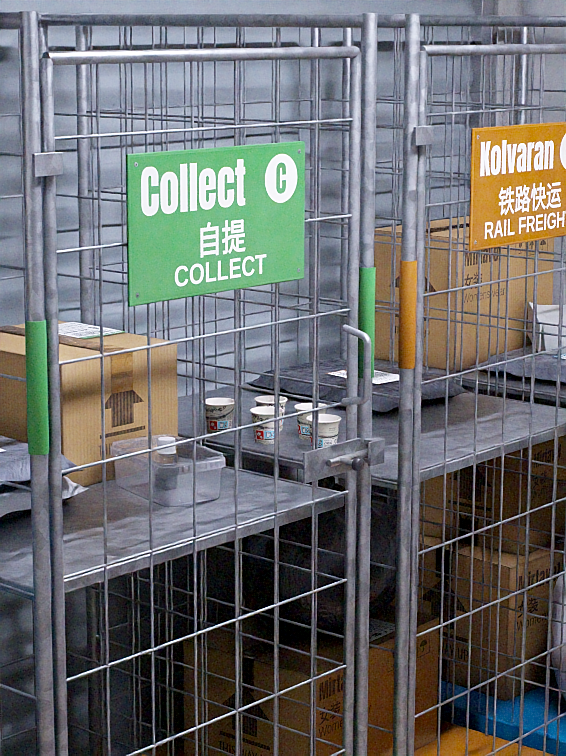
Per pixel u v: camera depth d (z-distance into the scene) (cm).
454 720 403.4
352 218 281.1
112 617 377.7
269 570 353.9
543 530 413.0
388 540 365.2
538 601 409.2
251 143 390.5
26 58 226.9
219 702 360.4
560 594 392.7
